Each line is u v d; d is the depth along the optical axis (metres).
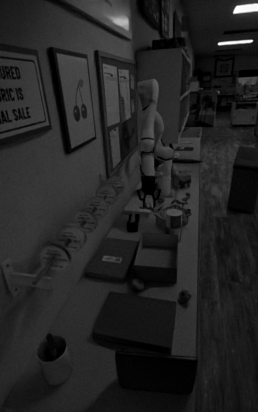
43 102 0.679
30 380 0.677
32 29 0.640
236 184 3.252
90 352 0.740
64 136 0.819
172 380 0.608
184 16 4.609
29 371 0.699
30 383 0.670
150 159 1.304
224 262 2.451
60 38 0.767
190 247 1.185
